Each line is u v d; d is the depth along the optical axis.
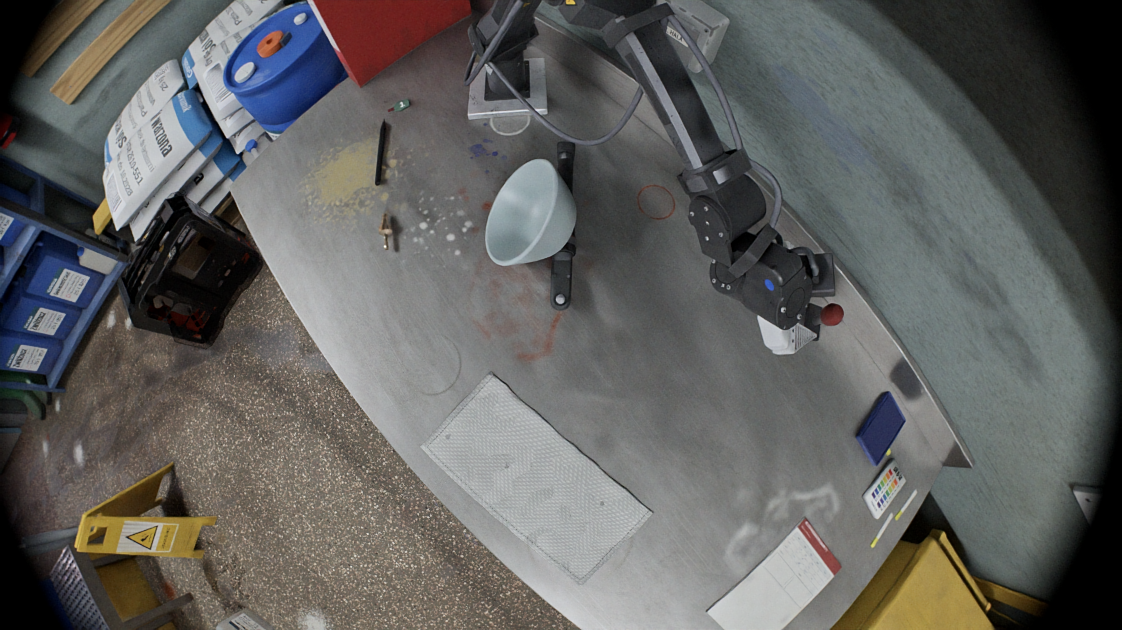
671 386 0.565
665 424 0.554
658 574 0.504
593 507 0.529
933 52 0.212
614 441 0.550
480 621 1.234
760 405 0.556
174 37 1.185
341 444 1.386
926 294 0.402
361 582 1.260
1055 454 0.276
